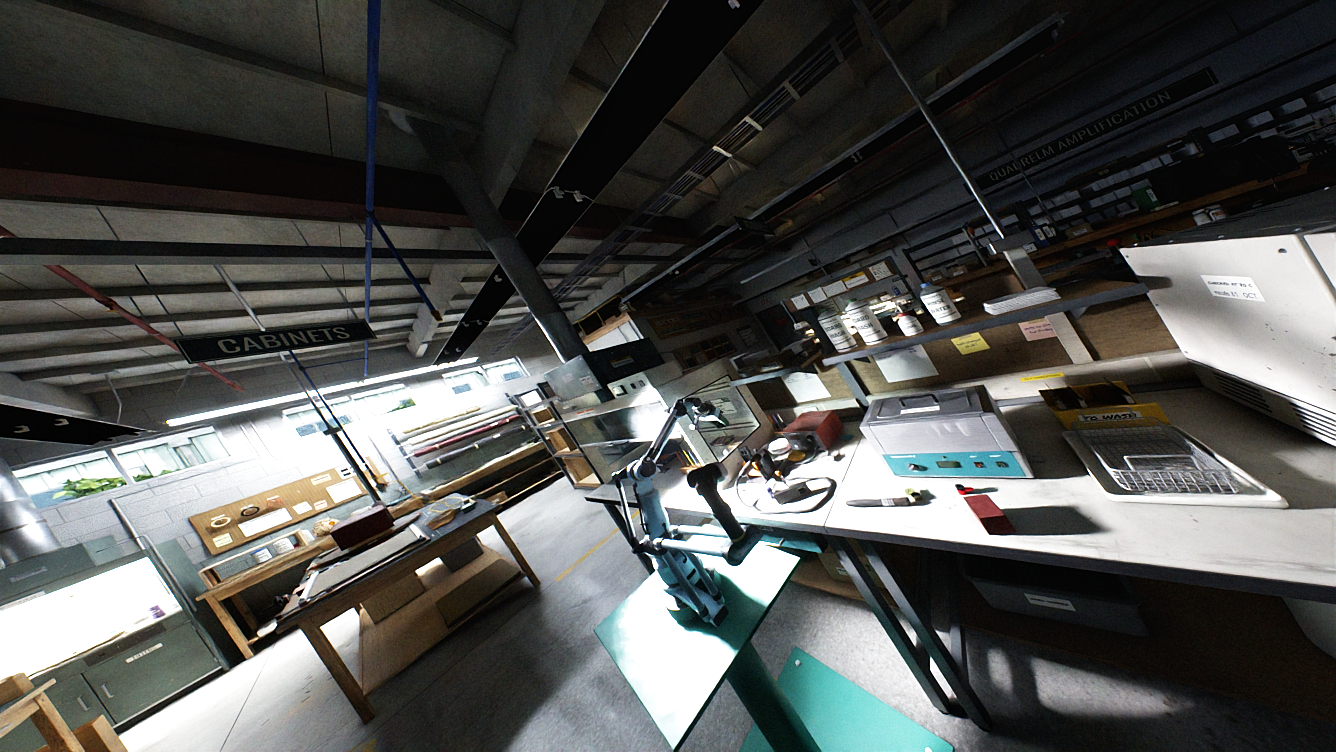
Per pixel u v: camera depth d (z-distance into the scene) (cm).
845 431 135.7
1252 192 253.6
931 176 511.8
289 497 365.4
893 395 134.7
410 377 487.4
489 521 228.8
